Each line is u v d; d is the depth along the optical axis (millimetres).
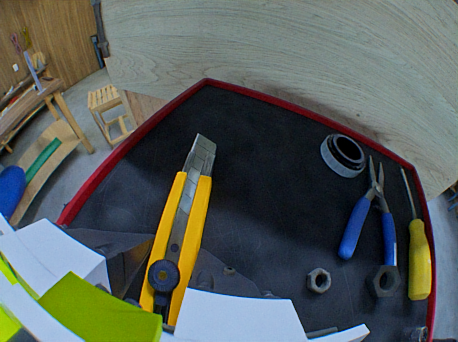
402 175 183
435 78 145
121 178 139
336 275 108
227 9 240
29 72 1003
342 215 145
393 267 89
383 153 225
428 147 244
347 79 260
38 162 812
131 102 634
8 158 878
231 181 155
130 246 67
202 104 228
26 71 930
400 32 138
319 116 237
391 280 87
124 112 1651
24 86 1016
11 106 456
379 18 144
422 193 170
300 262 115
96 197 122
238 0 220
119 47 379
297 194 155
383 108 260
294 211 143
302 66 283
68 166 1098
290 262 115
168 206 116
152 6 258
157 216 124
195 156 153
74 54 1796
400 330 60
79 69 2100
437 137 213
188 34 305
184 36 312
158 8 261
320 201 153
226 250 116
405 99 218
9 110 422
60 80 638
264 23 244
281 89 340
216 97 245
